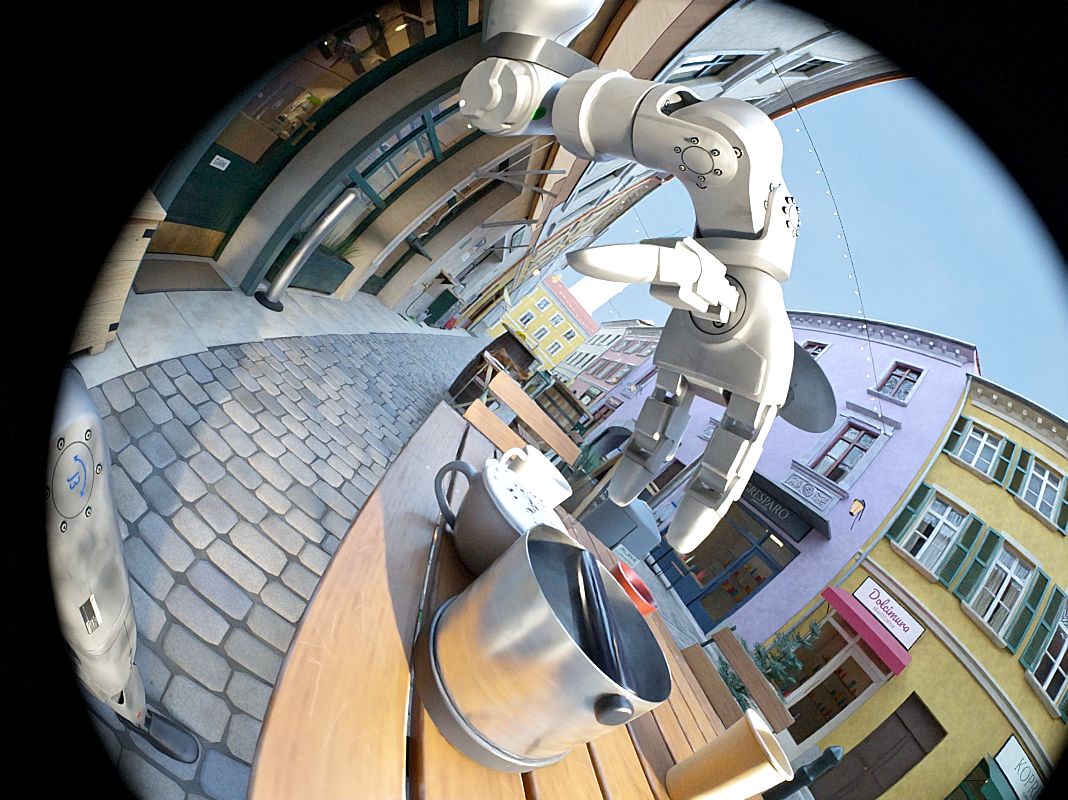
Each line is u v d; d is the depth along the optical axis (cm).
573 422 369.3
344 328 200.0
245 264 81.2
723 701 77.5
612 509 171.8
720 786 17.4
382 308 351.0
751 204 9.8
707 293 12.0
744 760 17.5
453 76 58.0
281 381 101.7
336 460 113.2
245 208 57.5
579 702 10.5
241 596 46.5
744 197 9.7
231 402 67.9
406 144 122.3
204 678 26.4
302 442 98.5
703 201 11.4
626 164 490.2
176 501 36.7
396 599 15.6
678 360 17.7
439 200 210.5
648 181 807.4
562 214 655.6
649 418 20.3
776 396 14.5
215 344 64.3
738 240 11.5
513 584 12.1
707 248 13.0
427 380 308.9
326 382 138.4
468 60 50.9
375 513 18.7
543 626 10.7
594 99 7.4
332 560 13.3
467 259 478.4
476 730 11.3
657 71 51.9
